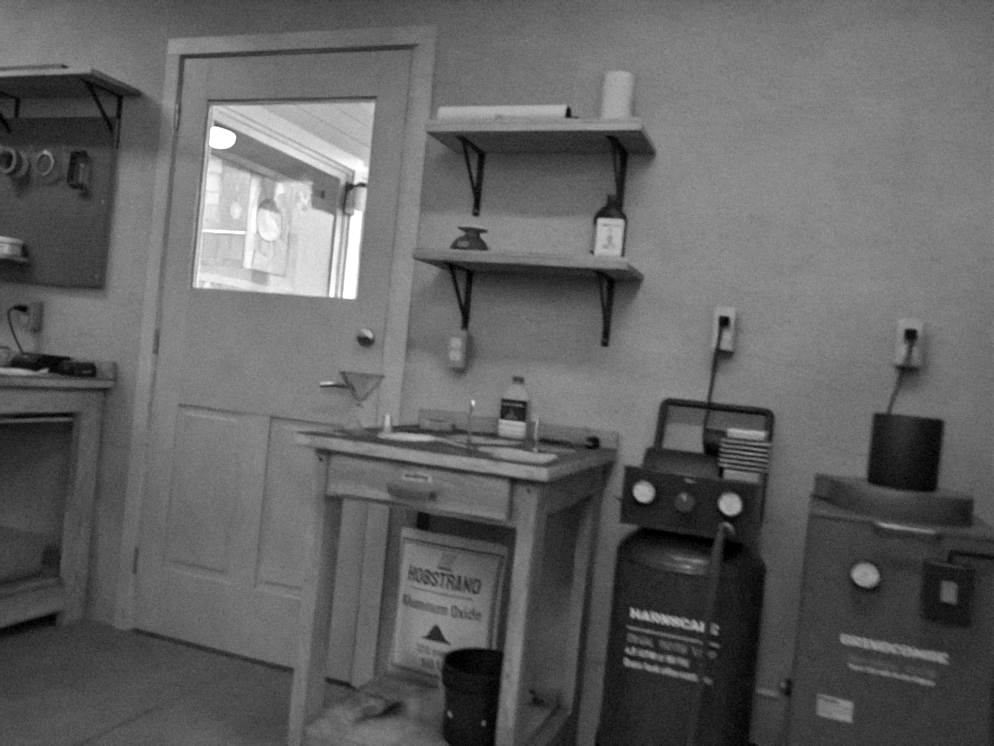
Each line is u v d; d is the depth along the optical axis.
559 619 2.427
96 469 3.000
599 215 2.295
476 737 1.942
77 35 3.115
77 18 3.117
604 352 2.397
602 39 2.418
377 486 1.911
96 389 2.965
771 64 2.254
